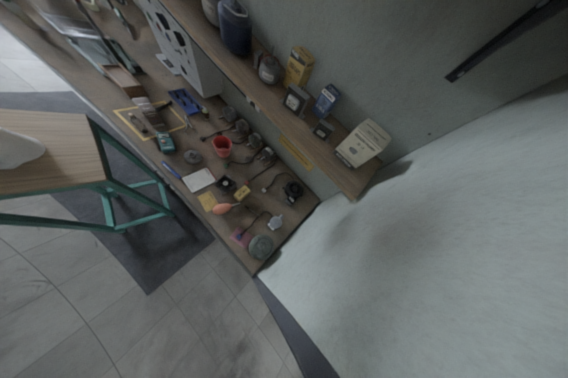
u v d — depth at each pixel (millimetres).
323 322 223
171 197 1522
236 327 1293
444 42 375
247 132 1012
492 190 211
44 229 1248
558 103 282
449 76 389
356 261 270
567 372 108
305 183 1021
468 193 227
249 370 1234
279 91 573
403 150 524
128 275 1242
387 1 395
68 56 894
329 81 552
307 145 506
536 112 293
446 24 365
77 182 696
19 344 1074
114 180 772
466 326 134
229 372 1203
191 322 1233
